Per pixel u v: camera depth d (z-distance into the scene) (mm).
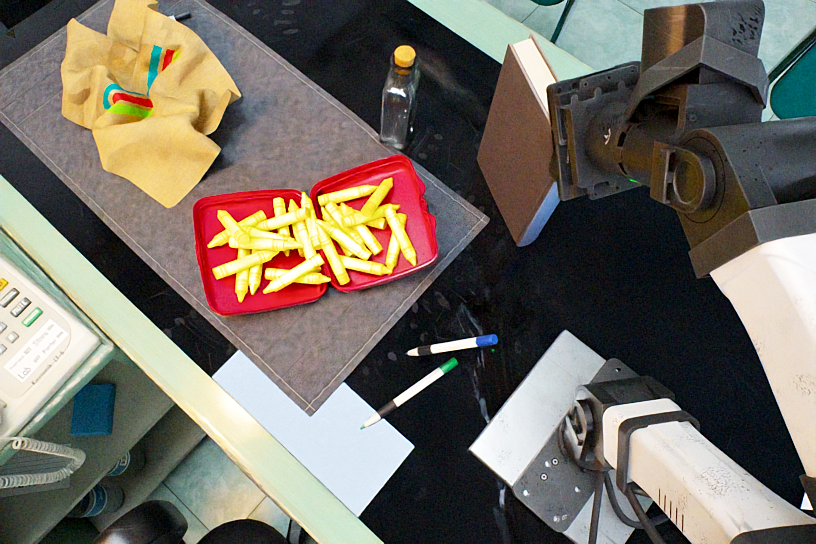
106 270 709
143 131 700
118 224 726
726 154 285
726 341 689
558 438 619
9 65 810
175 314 691
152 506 761
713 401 664
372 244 690
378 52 831
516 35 855
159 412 1011
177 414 1297
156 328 693
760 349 292
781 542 312
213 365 670
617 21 1819
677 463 401
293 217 681
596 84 442
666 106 380
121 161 723
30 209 745
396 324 690
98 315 697
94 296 705
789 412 276
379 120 791
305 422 649
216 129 777
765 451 645
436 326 690
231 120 783
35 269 730
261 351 672
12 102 788
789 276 264
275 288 655
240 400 656
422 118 793
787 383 275
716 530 350
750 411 660
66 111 743
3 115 781
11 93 793
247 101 794
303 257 710
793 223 268
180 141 706
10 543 935
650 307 702
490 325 691
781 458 642
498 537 611
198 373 674
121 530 715
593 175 465
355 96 804
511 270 717
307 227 689
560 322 694
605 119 428
